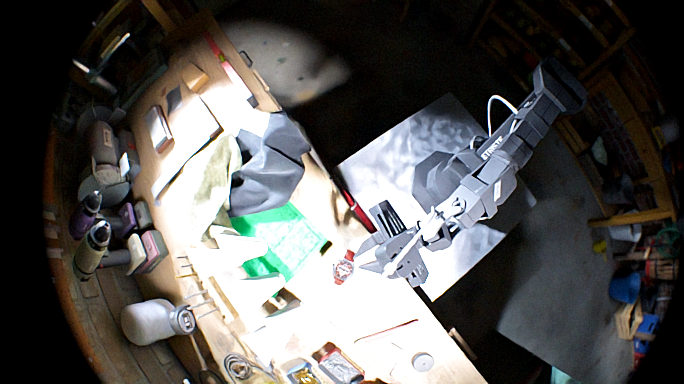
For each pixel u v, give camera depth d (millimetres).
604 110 1185
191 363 420
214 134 520
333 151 1459
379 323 455
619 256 1258
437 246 322
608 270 1322
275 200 472
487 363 1036
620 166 1270
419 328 453
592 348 1198
